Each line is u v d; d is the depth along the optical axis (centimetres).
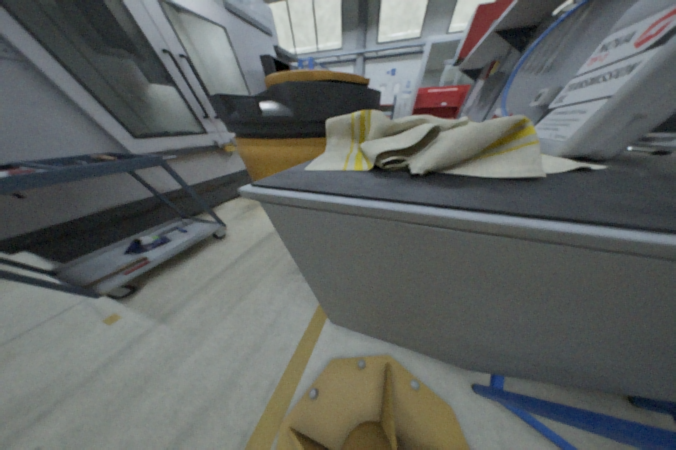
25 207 89.6
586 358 21.4
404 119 19.3
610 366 21.1
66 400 58.8
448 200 11.4
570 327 16.5
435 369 64.8
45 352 71.4
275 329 78.1
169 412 56.1
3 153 81.3
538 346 23.1
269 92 68.8
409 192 12.7
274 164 81.1
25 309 88.2
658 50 14.8
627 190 12.5
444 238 12.0
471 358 44.3
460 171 16.8
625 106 16.9
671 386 20.4
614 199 11.2
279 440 49.9
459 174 16.7
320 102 62.0
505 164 15.9
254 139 75.5
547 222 9.4
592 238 8.7
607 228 8.8
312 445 47.1
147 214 138.0
